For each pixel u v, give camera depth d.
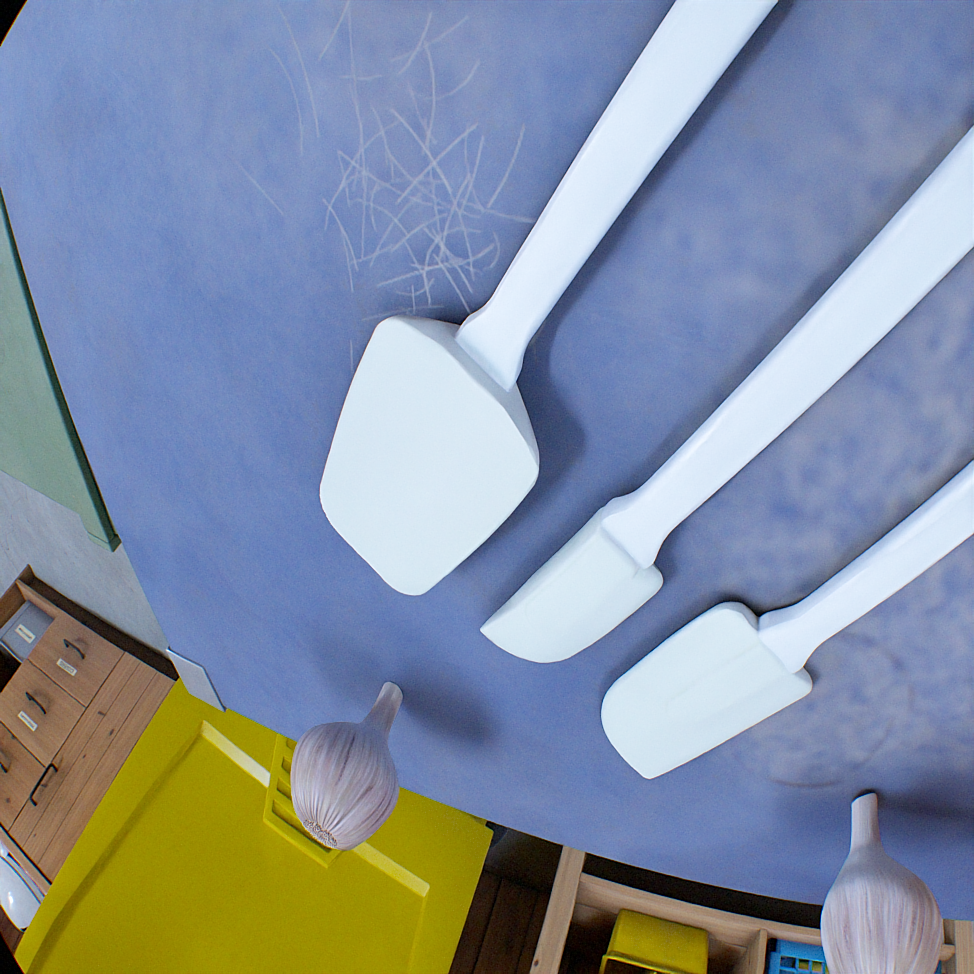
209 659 0.370
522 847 1.734
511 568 0.226
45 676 1.843
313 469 0.237
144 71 0.168
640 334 0.164
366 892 1.112
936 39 0.100
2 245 0.383
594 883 1.368
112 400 0.268
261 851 1.071
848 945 0.178
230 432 0.245
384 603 0.265
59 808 1.495
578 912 1.487
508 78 0.140
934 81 0.104
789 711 0.215
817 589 0.179
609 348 0.169
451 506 0.199
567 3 0.126
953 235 0.112
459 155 0.155
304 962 0.983
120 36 0.163
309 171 0.171
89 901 0.857
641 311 0.160
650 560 0.187
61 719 1.722
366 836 0.242
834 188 0.126
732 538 0.186
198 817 1.052
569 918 1.309
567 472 0.196
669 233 0.147
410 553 0.217
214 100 0.167
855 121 0.117
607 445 0.185
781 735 0.223
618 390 0.175
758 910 1.519
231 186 0.182
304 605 0.290
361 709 0.323
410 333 0.166
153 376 0.246
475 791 0.326
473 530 0.197
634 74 0.122
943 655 0.178
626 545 0.188
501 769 0.304
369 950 1.046
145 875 0.939
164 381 0.245
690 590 0.202
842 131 0.119
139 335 0.236
